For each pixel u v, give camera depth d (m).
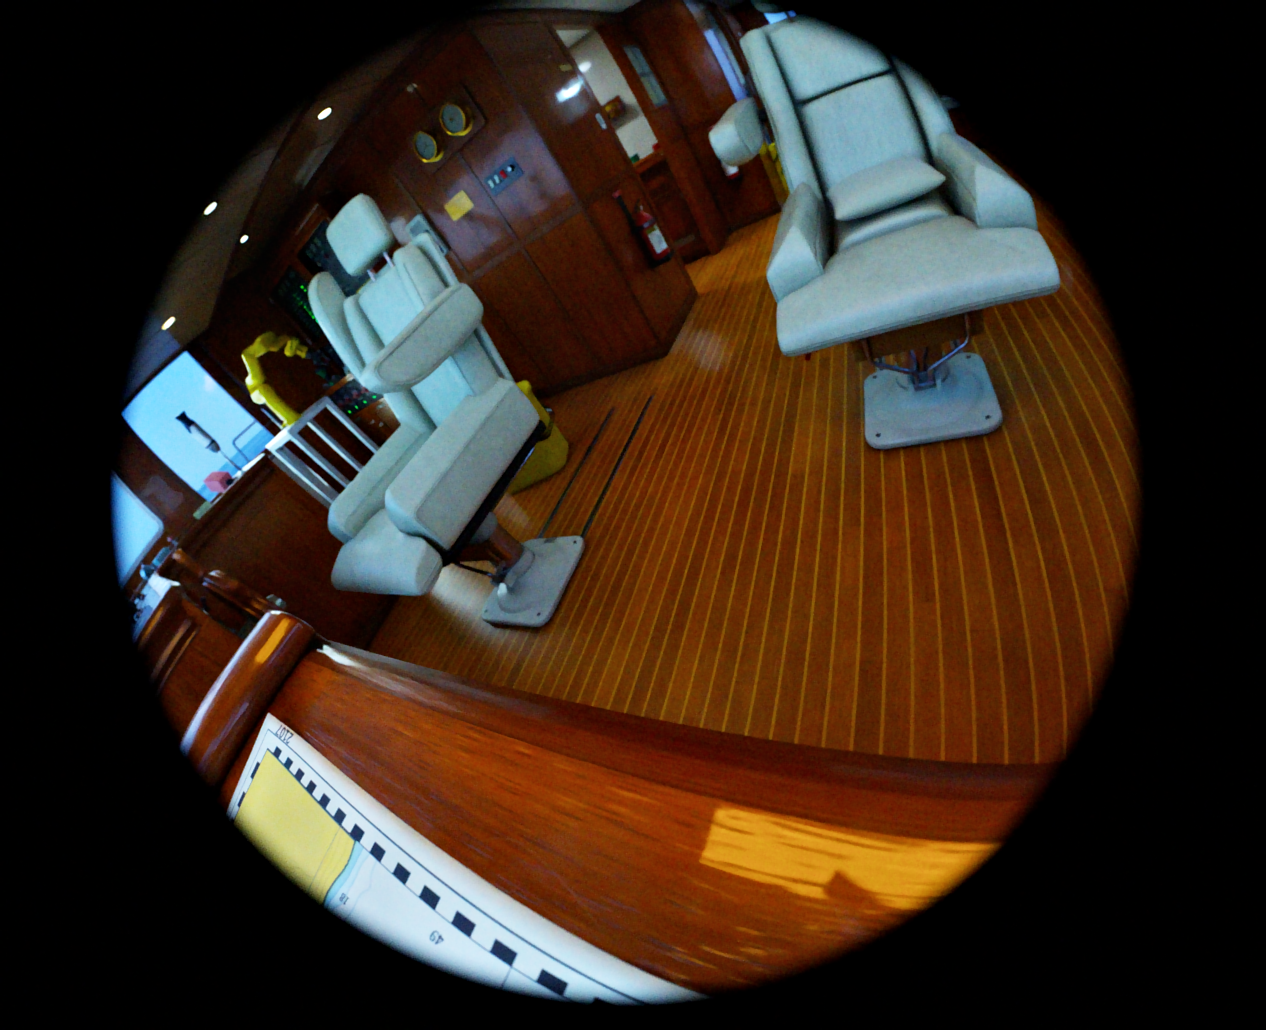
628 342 2.713
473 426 1.283
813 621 1.067
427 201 2.398
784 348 0.993
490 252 2.539
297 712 0.247
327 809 0.176
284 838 0.174
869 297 0.865
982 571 0.927
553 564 1.684
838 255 0.995
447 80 1.856
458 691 0.207
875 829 0.089
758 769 0.120
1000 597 0.868
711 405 2.013
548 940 0.101
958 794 0.091
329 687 0.248
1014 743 0.681
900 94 0.989
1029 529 0.925
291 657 0.287
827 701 0.921
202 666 0.738
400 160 2.244
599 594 1.520
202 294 2.306
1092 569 0.786
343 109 1.893
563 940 0.100
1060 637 0.748
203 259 1.943
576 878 0.112
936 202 0.942
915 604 0.963
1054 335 1.245
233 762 0.246
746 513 1.435
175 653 0.698
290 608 1.823
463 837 0.137
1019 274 0.710
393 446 1.532
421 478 1.155
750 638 1.123
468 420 1.294
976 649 0.829
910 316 0.840
